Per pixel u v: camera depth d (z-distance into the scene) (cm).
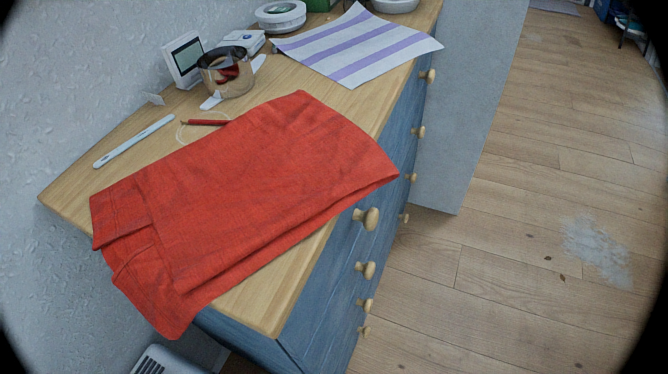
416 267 114.6
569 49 219.2
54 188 37.6
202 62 47.7
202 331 83.3
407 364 92.6
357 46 55.5
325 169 33.9
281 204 30.9
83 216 33.7
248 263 27.2
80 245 46.0
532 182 135.9
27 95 34.1
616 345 84.8
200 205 31.8
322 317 41.5
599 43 225.4
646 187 125.8
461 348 93.8
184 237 29.4
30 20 31.5
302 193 31.7
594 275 103.1
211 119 44.2
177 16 52.1
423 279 111.2
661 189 123.5
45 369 42.0
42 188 38.7
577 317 94.3
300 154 35.9
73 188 37.2
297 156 35.7
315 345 41.8
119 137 43.8
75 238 44.9
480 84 85.7
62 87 38.1
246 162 35.7
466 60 82.7
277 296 25.6
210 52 48.4
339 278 45.1
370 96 44.3
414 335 98.4
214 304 25.7
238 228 29.2
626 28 204.3
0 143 32.2
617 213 119.1
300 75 50.4
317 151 36.0
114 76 44.8
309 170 34.0
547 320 95.5
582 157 143.0
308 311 34.3
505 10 69.6
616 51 215.7
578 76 192.5
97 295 50.6
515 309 99.7
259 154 36.5
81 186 37.3
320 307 38.8
